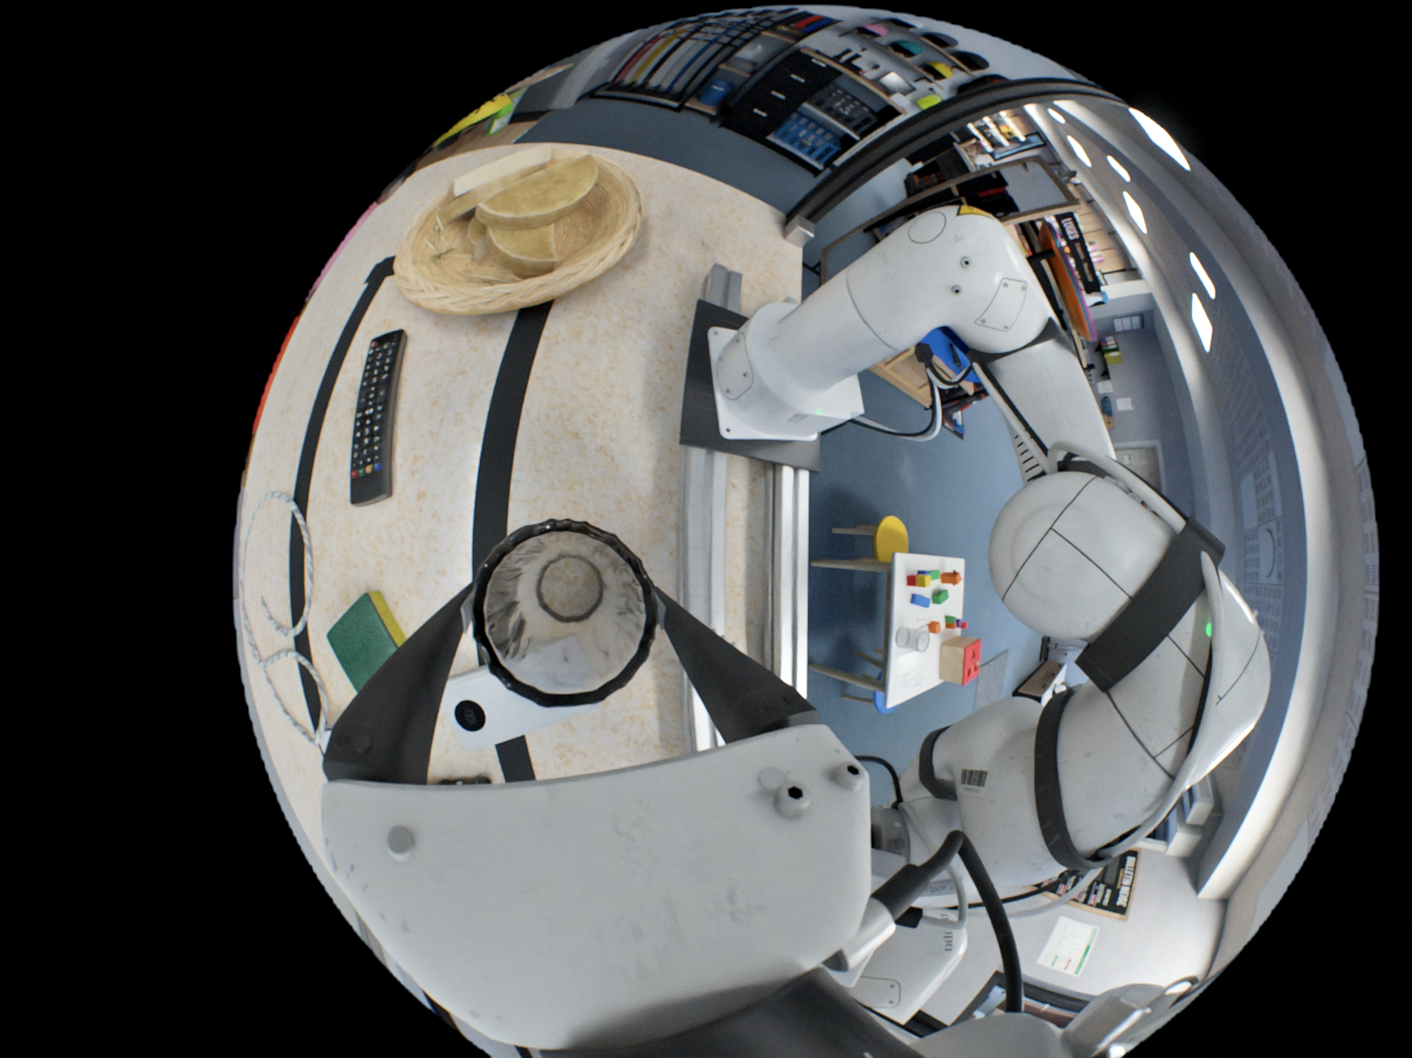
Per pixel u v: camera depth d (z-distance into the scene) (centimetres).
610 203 20.3
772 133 102.5
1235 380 123.9
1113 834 8.8
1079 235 73.2
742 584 39.0
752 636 40.1
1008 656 359.3
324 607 9.7
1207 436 225.5
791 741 6.8
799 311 22.1
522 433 23.0
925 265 13.8
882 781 203.1
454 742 19.0
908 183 213.4
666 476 32.5
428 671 5.3
